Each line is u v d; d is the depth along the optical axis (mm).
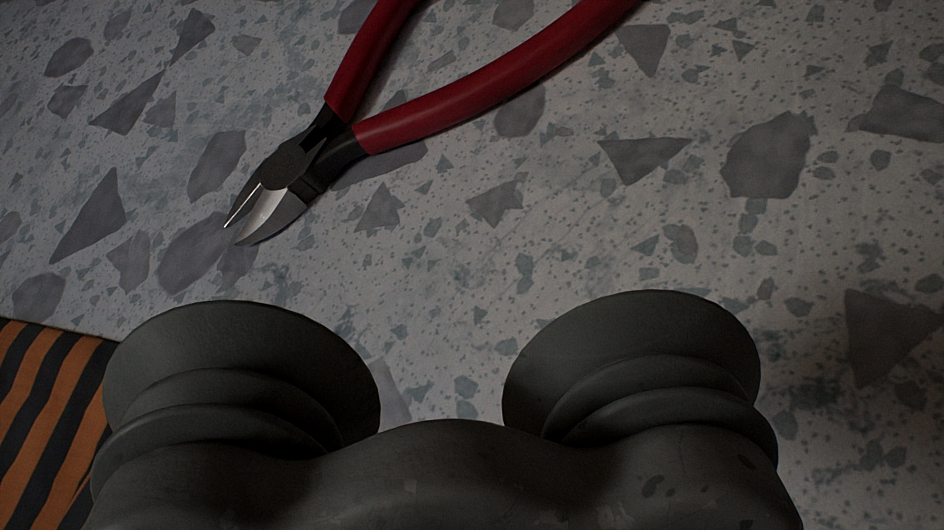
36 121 323
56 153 302
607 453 71
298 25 267
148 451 69
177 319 78
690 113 176
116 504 63
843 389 134
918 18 161
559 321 83
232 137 253
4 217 296
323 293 201
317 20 264
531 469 66
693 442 69
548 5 215
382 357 182
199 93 275
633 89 187
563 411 80
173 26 309
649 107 182
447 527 63
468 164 199
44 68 345
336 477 66
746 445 71
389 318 187
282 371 79
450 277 184
